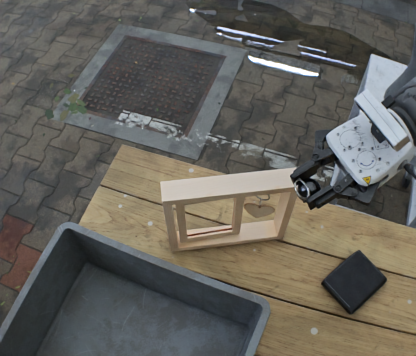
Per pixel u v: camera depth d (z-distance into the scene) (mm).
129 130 2093
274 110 2166
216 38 2470
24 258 1723
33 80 2297
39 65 2365
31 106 2189
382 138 572
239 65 2342
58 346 776
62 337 787
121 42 2455
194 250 901
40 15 2641
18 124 2122
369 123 604
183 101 2196
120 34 2497
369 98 559
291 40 2469
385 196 1896
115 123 2117
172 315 819
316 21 2581
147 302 833
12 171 1963
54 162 1991
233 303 732
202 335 798
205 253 898
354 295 826
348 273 852
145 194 974
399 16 2662
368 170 579
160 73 2308
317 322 815
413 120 577
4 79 2310
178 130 2095
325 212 950
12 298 1623
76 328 799
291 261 888
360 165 585
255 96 2218
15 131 2097
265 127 2105
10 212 1842
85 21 2582
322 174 1961
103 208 954
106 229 926
